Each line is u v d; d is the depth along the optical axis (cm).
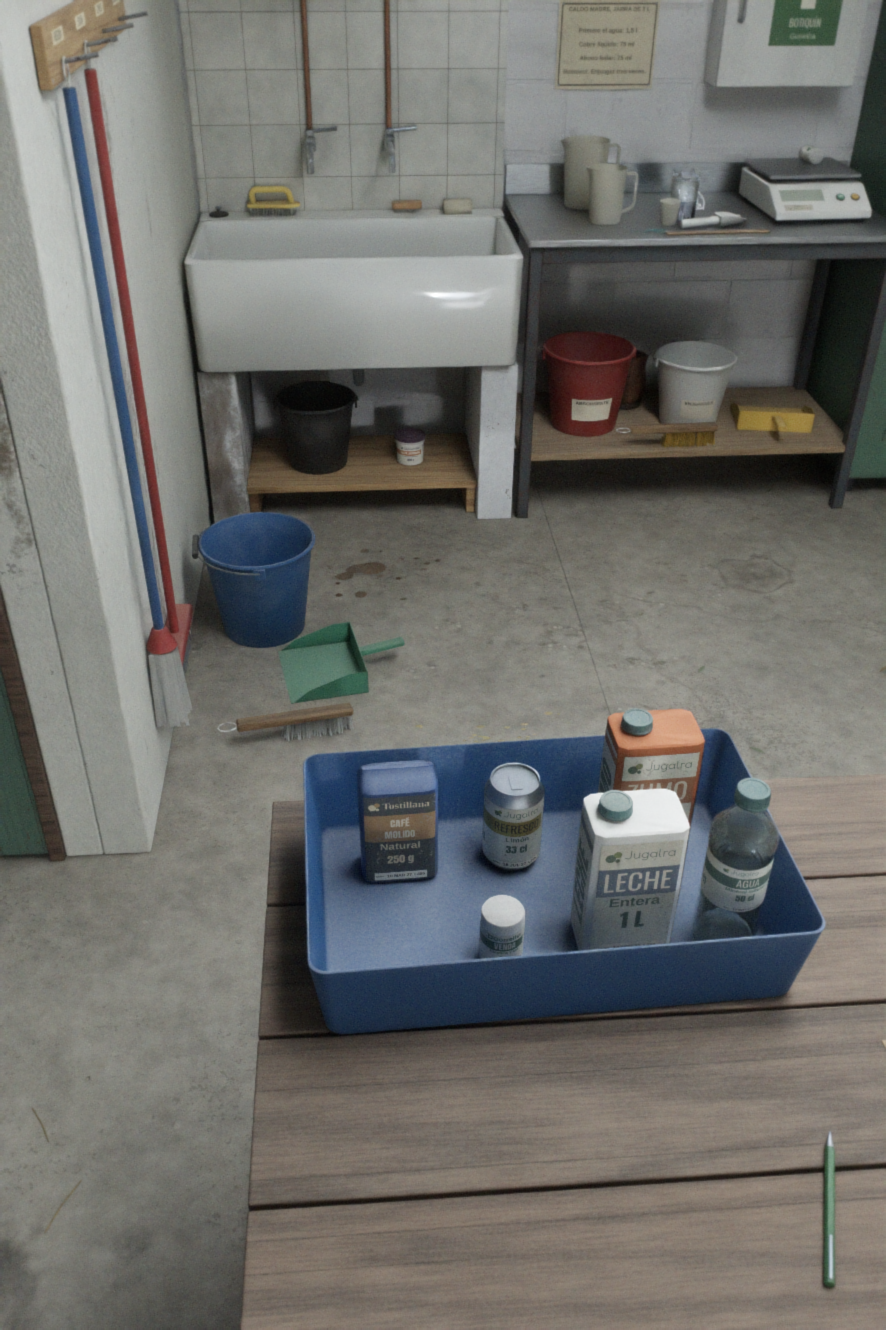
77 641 215.0
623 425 379.5
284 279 321.2
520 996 111.9
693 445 366.2
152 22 290.2
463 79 345.2
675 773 123.9
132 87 258.9
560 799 138.5
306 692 290.2
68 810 238.3
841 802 141.8
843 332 378.0
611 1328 90.9
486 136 354.7
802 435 373.6
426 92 346.5
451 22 336.4
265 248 357.9
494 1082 109.1
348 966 120.1
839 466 372.1
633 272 383.6
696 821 138.5
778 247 329.0
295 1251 95.8
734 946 110.1
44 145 180.5
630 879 113.9
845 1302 92.6
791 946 111.2
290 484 365.1
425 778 122.9
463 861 132.8
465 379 392.8
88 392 204.3
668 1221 98.1
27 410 188.8
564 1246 96.3
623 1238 96.8
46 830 239.4
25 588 207.7
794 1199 99.7
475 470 371.6
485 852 131.4
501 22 337.3
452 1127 105.3
